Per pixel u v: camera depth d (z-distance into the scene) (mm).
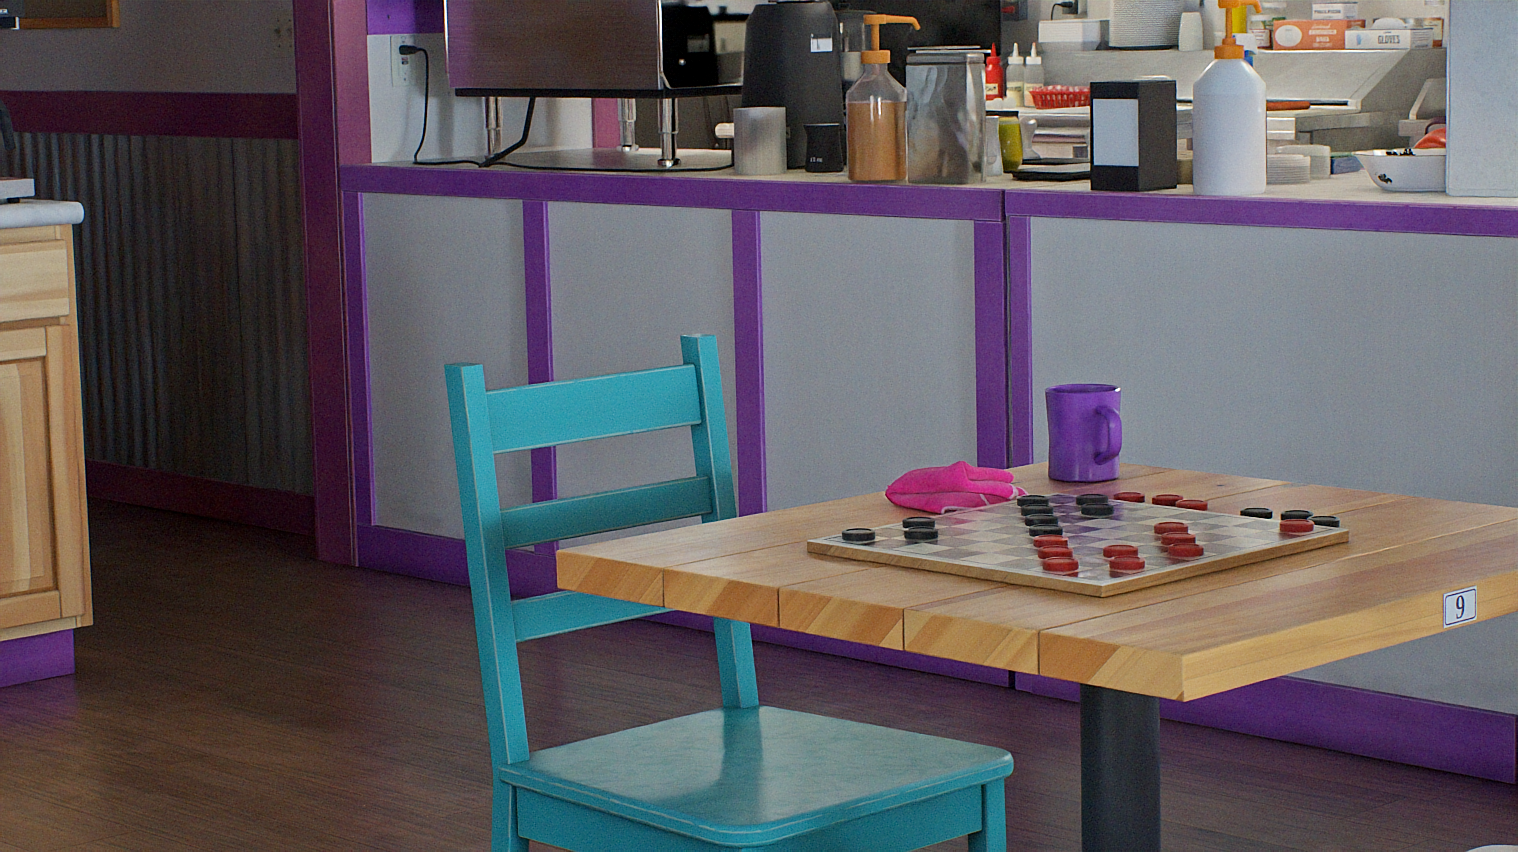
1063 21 9790
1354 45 9045
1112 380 5526
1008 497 3214
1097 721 3007
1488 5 5118
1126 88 5491
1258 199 5236
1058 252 5583
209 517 7928
